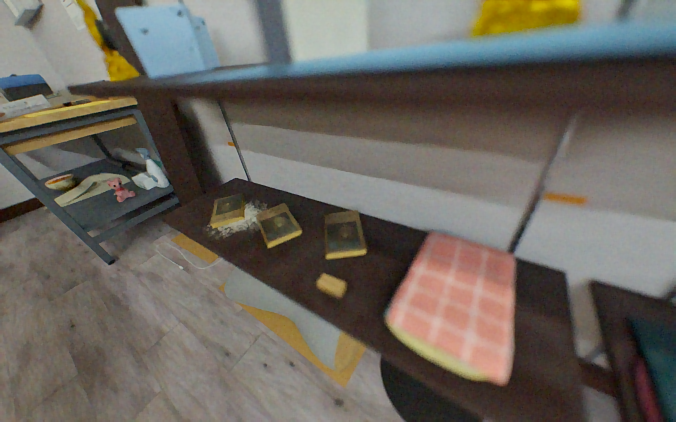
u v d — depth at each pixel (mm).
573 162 397
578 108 113
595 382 602
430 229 643
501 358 319
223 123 926
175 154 1081
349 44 405
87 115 1052
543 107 120
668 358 342
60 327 967
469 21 374
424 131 507
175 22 473
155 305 1003
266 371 741
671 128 101
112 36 544
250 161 969
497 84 125
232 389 711
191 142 1182
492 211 520
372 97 167
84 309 1030
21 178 943
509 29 266
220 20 653
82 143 2096
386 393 651
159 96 347
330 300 498
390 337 422
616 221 408
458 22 382
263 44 261
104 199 1401
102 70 1313
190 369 773
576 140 380
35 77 1513
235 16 618
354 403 649
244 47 658
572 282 508
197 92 286
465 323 358
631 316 404
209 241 715
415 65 214
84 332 934
